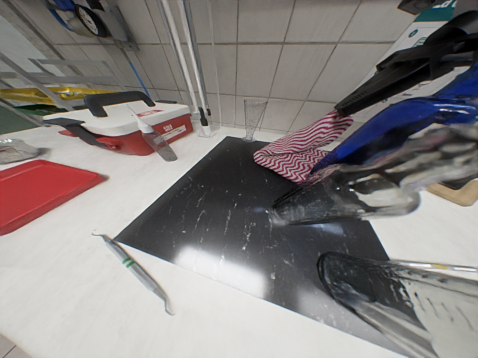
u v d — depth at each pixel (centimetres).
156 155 26.6
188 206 16.5
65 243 12.7
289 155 24.8
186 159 25.8
